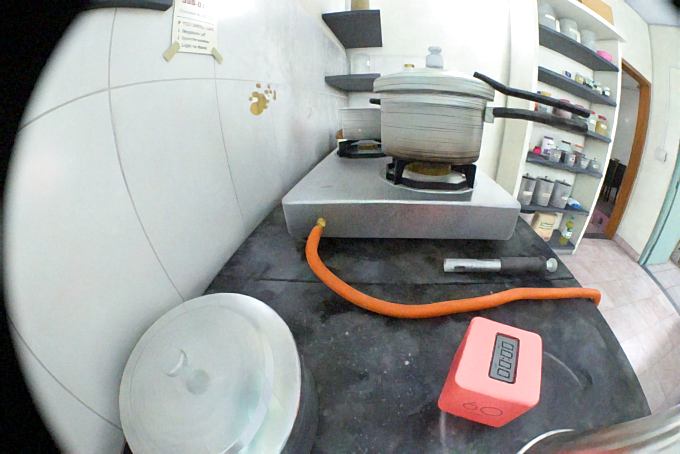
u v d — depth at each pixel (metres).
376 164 0.497
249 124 0.366
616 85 0.803
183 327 0.146
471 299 0.252
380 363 0.204
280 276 0.310
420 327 0.240
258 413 0.103
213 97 0.247
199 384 0.108
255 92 0.358
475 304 0.247
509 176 1.459
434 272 0.318
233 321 0.160
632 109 2.094
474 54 1.153
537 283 0.289
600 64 0.795
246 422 0.096
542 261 0.289
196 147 0.239
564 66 1.053
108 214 0.113
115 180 0.117
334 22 0.710
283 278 0.307
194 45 0.164
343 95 1.241
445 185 0.352
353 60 0.802
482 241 0.385
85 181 0.077
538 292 0.254
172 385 0.100
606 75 0.861
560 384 0.159
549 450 0.088
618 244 1.856
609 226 1.965
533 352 0.136
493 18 0.954
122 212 0.132
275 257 0.348
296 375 0.132
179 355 0.104
